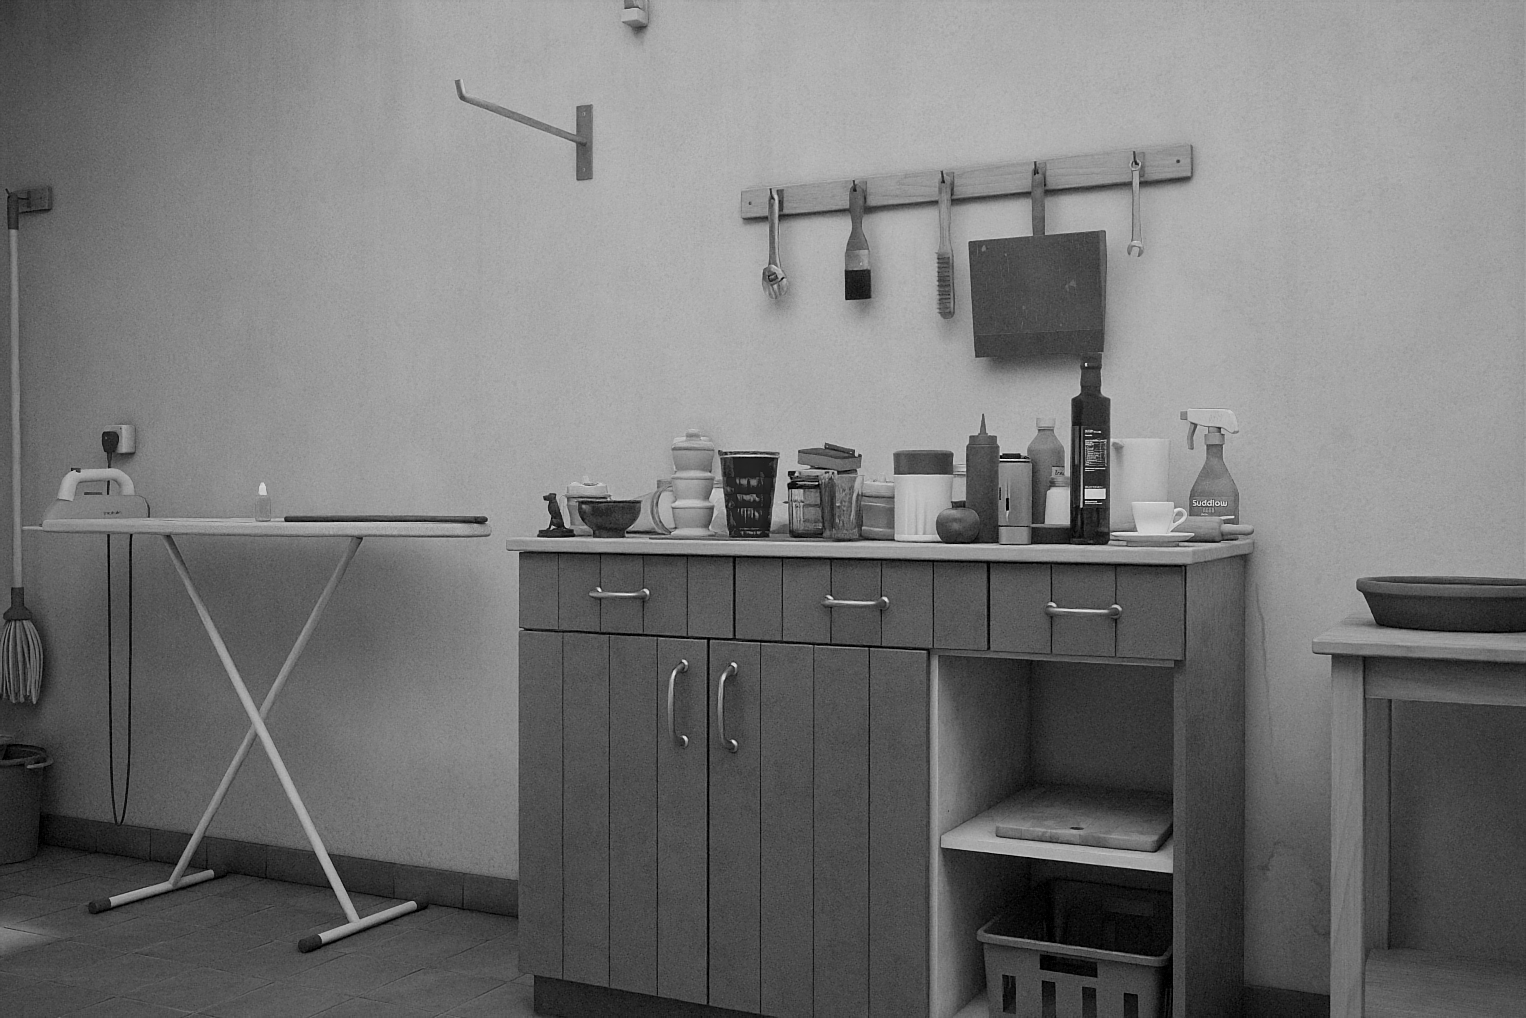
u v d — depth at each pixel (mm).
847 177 2987
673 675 2506
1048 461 2642
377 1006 2763
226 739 3758
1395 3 2532
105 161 3943
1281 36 2614
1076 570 2236
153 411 3868
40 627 4067
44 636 4060
